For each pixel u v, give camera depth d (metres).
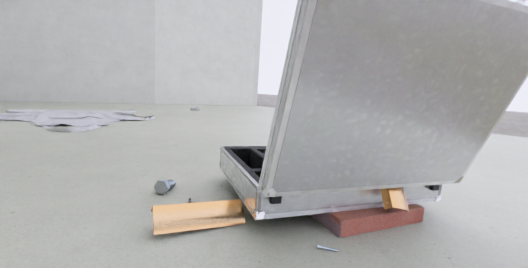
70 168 0.719
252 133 1.522
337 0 0.279
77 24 2.795
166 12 3.377
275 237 0.439
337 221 0.456
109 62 3.043
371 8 0.294
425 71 0.360
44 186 0.588
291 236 0.446
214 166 0.822
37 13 2.576
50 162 0.759
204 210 0.456
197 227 0.438
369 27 0.305
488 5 0.337
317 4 0.275
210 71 3.922
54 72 2.730
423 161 0.456
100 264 0.348
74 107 2.352
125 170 0.731
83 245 0.386
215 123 1.865
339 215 0.466
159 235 0.424
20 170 0.679
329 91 0.332
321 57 0.306
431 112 0.403
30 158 0.785
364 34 0.307
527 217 0.586
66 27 2.739
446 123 0.425
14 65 2.525
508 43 0.379
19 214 0.461
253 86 4.511
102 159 0.821
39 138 1.053
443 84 0.382
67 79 2.810
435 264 0.393
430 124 0.415
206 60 3.852
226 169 0.628
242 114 2.725
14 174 0.649
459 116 0.426
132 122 1.656
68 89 2.829
